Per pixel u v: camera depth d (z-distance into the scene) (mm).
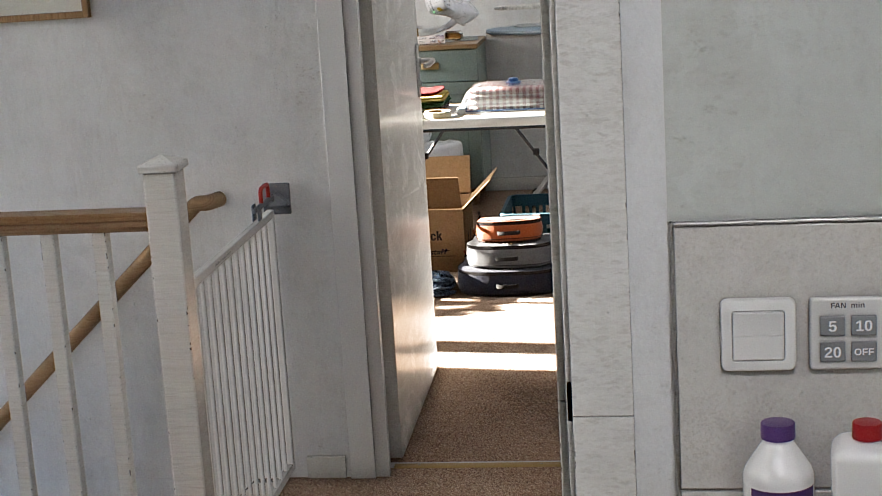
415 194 5045
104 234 3425
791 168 1727
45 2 4299
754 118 1721
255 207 4151
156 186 3366
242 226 4380
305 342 4431
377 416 4451
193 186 4372
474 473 4471
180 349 3440
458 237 6782
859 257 1731
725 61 1711
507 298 6331
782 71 1706
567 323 1797
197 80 4305
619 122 1725
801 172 1727
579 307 1776
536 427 4817
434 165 7095
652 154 1744
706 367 1779
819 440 1781
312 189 4332
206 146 4342
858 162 1717
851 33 1688
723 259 1750
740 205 1743
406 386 4717
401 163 4767
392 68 4652
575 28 1709
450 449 4673
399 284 4648
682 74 1720
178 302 3417
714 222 1741
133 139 4364
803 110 1712
